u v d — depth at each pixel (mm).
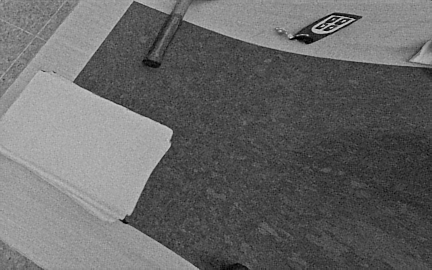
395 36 529
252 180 443
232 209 427
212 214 424
